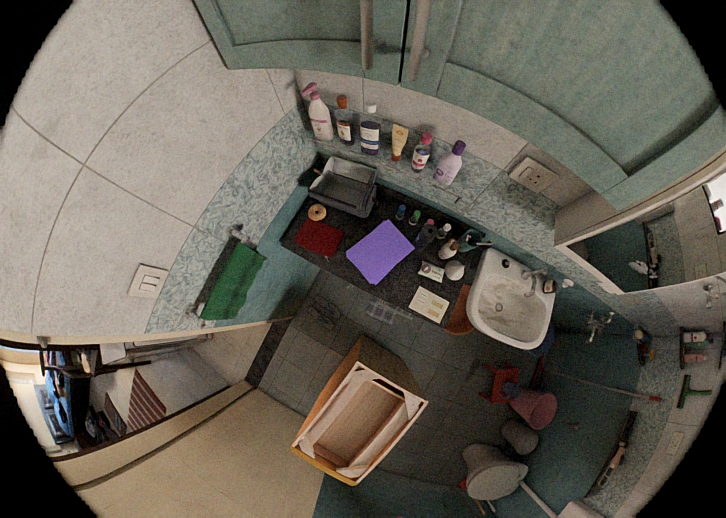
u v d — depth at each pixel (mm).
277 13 144
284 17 149
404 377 860
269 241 772
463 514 625
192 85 230
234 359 1366
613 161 116
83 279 152
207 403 834
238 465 538
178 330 437
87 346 503
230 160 423
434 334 1441
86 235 150
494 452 962
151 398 1132
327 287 1565
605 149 118
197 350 1369
